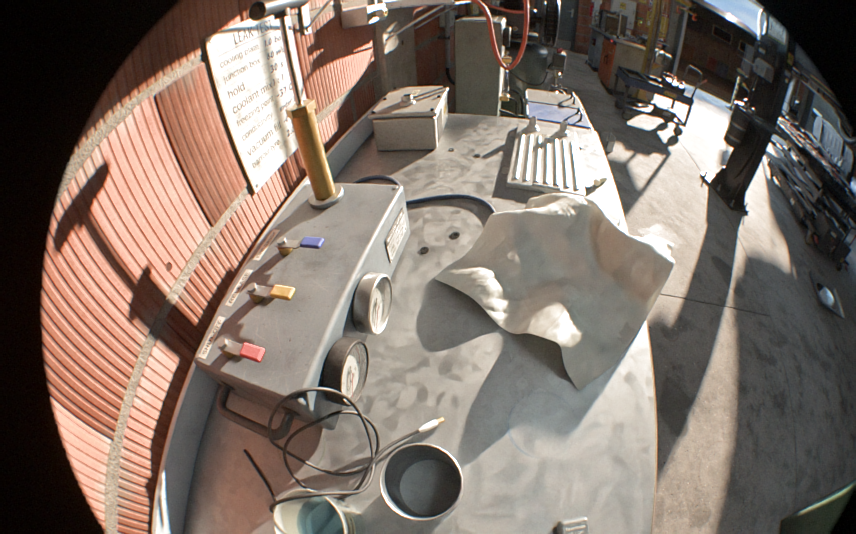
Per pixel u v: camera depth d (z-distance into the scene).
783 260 1.806
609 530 0.285
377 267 0.406
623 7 3.830
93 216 0.147
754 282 1.649
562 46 5.244
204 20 0.173
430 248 0.512
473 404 0.376
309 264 0.357
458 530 0.294
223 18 0.204
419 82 1.121
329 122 0.612
